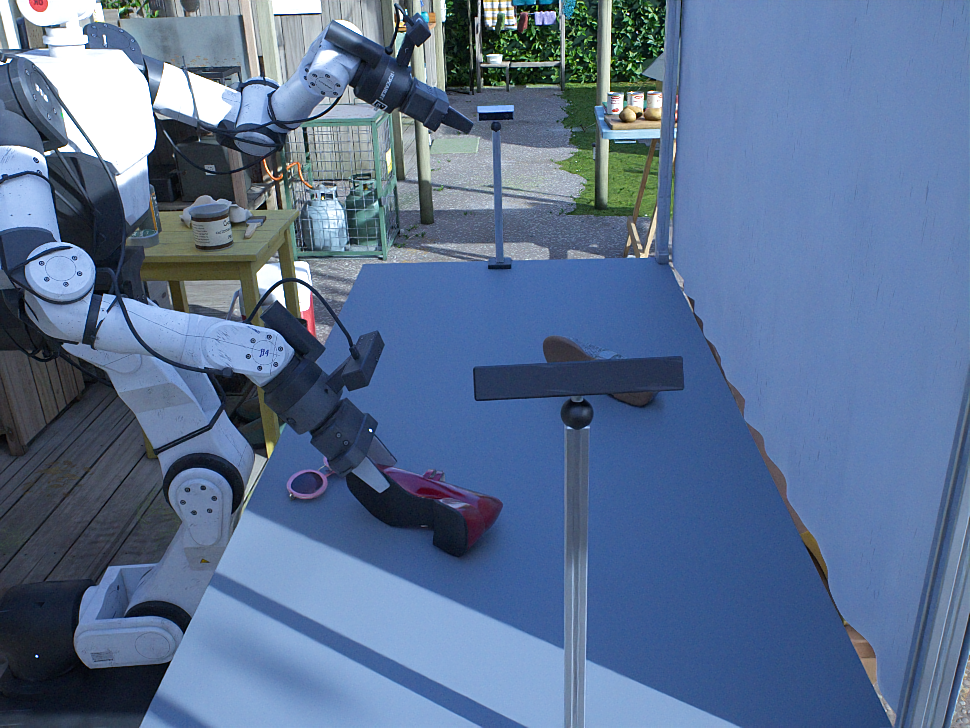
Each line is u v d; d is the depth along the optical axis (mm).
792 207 1304
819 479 1227
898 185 926
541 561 1226
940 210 857
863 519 1042
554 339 1703
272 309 1227
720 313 1799
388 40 6073
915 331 917
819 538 1235
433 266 2388
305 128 5001
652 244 4899
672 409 1614
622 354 1837
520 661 1056
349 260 4810
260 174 5255
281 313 1233
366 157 6413
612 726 964
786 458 1387
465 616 1130
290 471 1461
